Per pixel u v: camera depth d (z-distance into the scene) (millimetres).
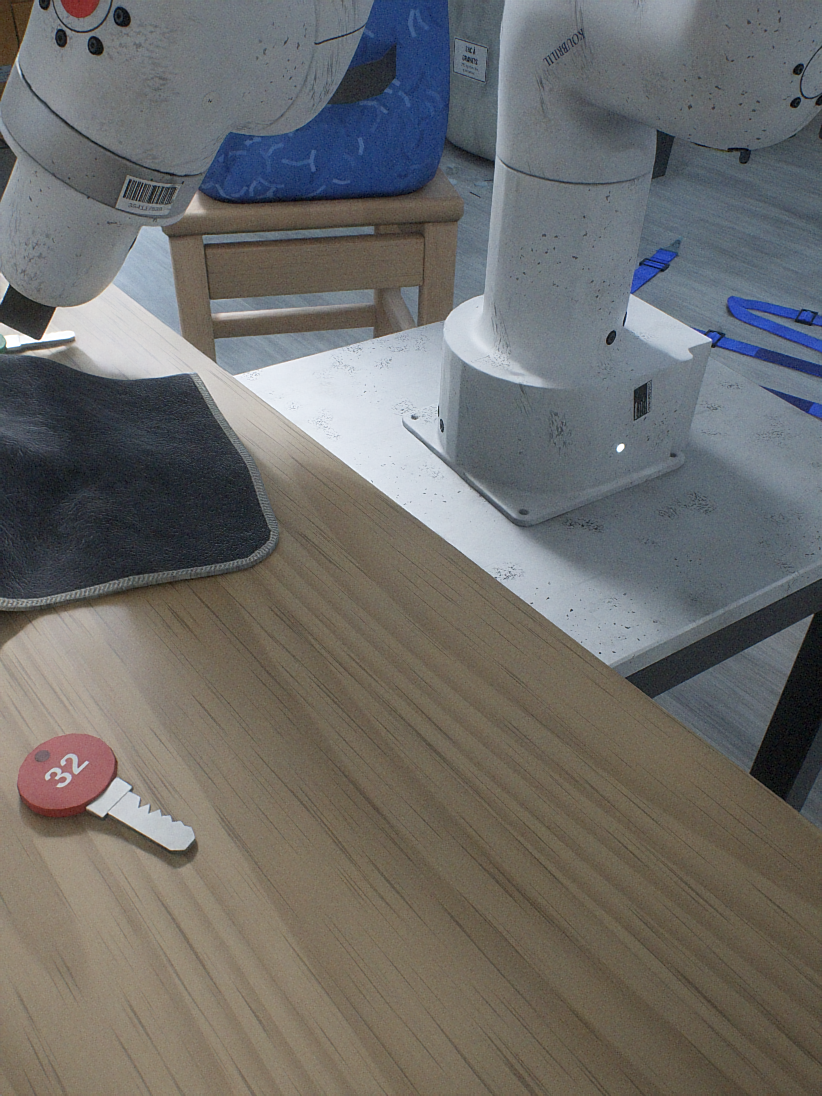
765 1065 211
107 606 315
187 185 379
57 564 324
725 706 1356
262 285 846
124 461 352
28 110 349
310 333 2165
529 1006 219
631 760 274
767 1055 213
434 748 275
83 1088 203
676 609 492
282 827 253
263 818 255
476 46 2836
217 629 309
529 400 516
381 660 300
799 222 2776
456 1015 217
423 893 240
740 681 1394
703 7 346
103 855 245
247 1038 212
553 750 276
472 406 539
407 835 253
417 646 306
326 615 315
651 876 246
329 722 281
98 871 242
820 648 655
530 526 540
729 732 1320
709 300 2362
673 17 364
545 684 295
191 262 814
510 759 273
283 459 382
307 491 367
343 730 279
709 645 511
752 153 3242
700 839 255
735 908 240
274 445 390
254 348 2104
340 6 374
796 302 2368
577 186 463
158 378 409
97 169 355
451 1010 218
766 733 729
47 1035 211
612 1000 221
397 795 262
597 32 400
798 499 568
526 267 496
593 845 252
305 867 245
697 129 389
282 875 243
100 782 258
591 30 403
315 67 378
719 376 677
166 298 2275
